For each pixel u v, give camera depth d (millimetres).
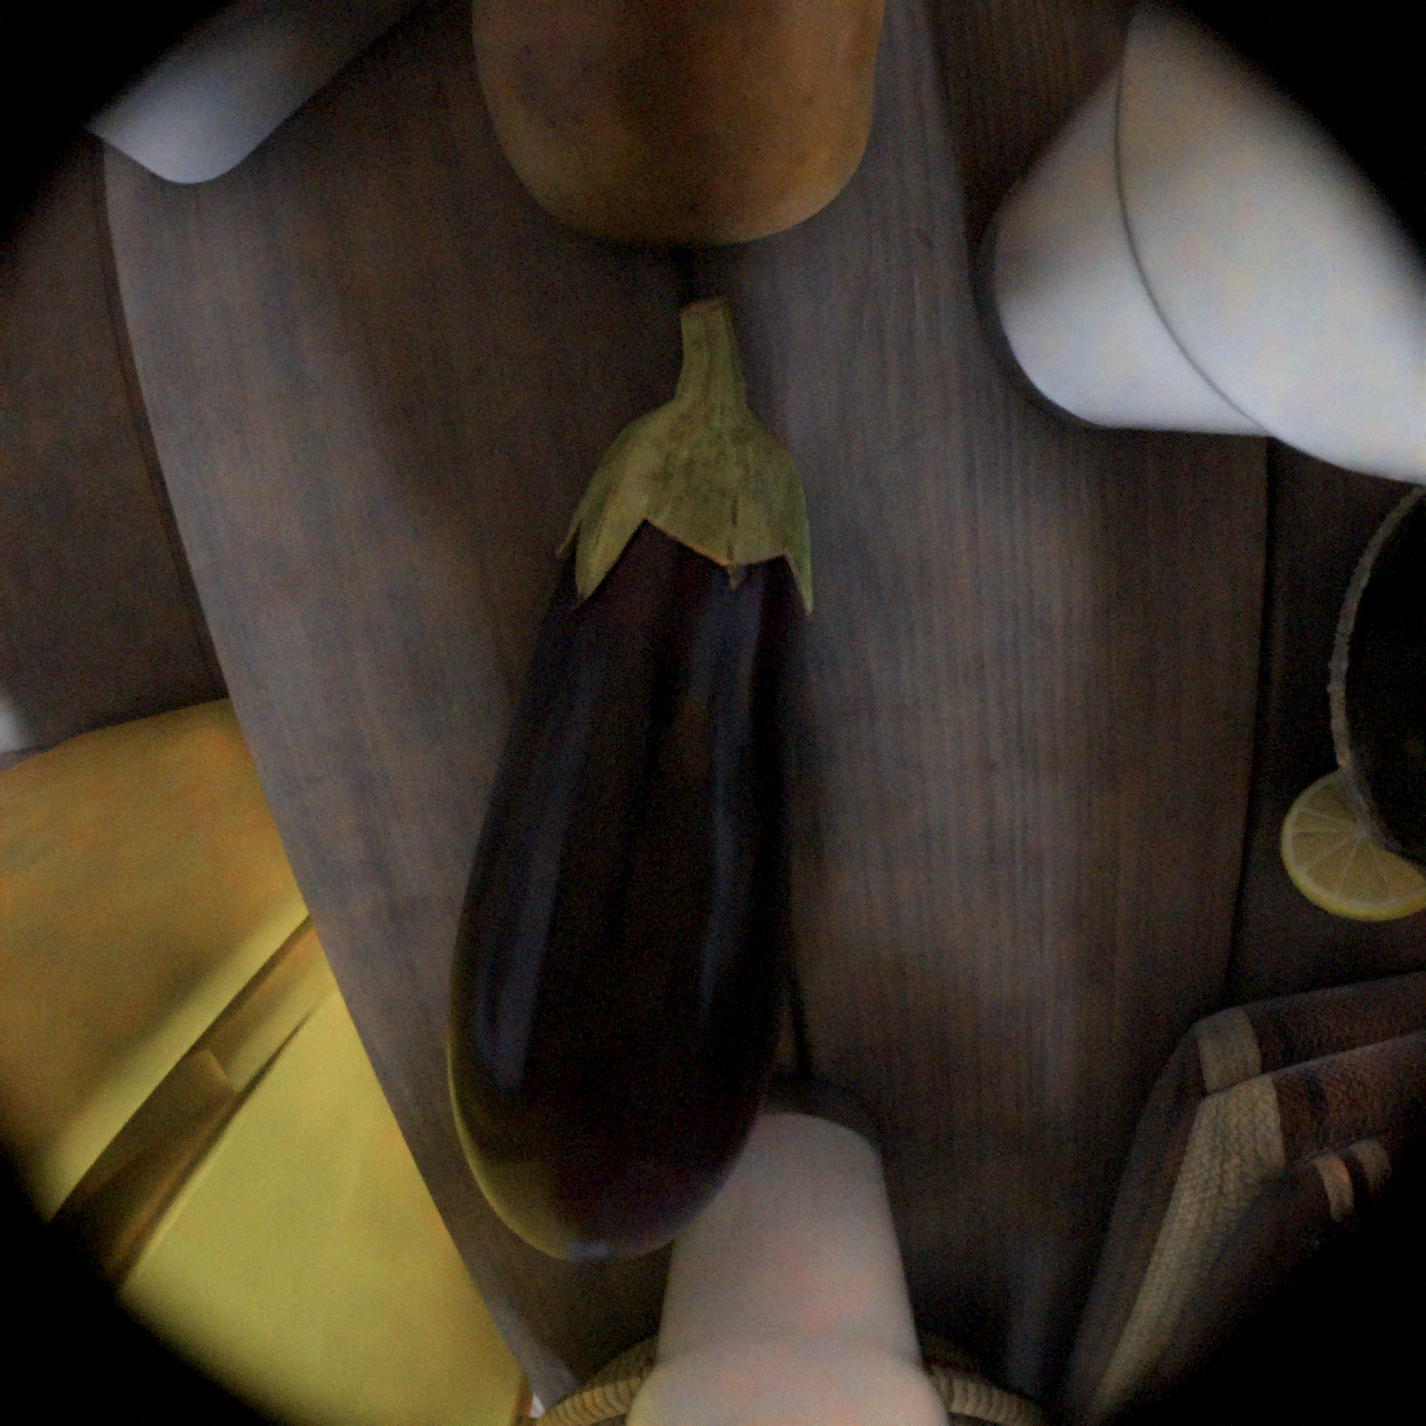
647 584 152
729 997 152
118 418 914
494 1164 149
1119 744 214
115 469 937
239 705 231
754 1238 200
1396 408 63
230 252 188
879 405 191
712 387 161
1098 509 194
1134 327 109
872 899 236
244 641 224
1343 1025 213
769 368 190
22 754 1094
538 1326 326
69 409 914
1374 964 232
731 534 151
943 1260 290
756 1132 238
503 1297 319
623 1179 144
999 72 163
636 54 112
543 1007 145
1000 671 210
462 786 234
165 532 961
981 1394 251
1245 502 190
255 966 392
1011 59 161
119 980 317
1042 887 231
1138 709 211
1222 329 81
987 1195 276
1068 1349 311
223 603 221
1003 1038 250
